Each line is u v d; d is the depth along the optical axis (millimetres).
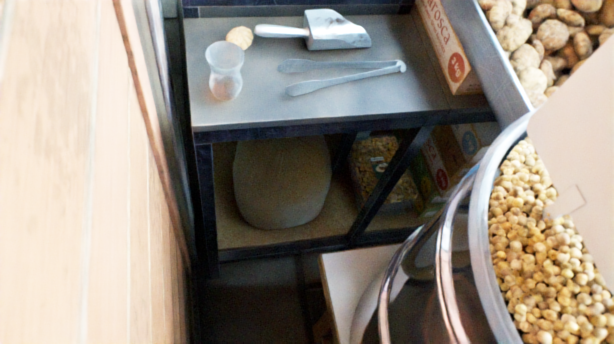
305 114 738
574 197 398
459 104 797
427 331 540
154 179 714
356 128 796
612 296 385
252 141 1182
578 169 394
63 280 242
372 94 780
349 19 867
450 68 801
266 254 1314
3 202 179
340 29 842
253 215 1244
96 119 351
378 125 800
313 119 740
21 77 210
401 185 1351
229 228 1321
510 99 655
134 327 431
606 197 369
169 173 894
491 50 688
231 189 1385
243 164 1182
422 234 643
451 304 476
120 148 440
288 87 730
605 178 369
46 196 228
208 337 1325
